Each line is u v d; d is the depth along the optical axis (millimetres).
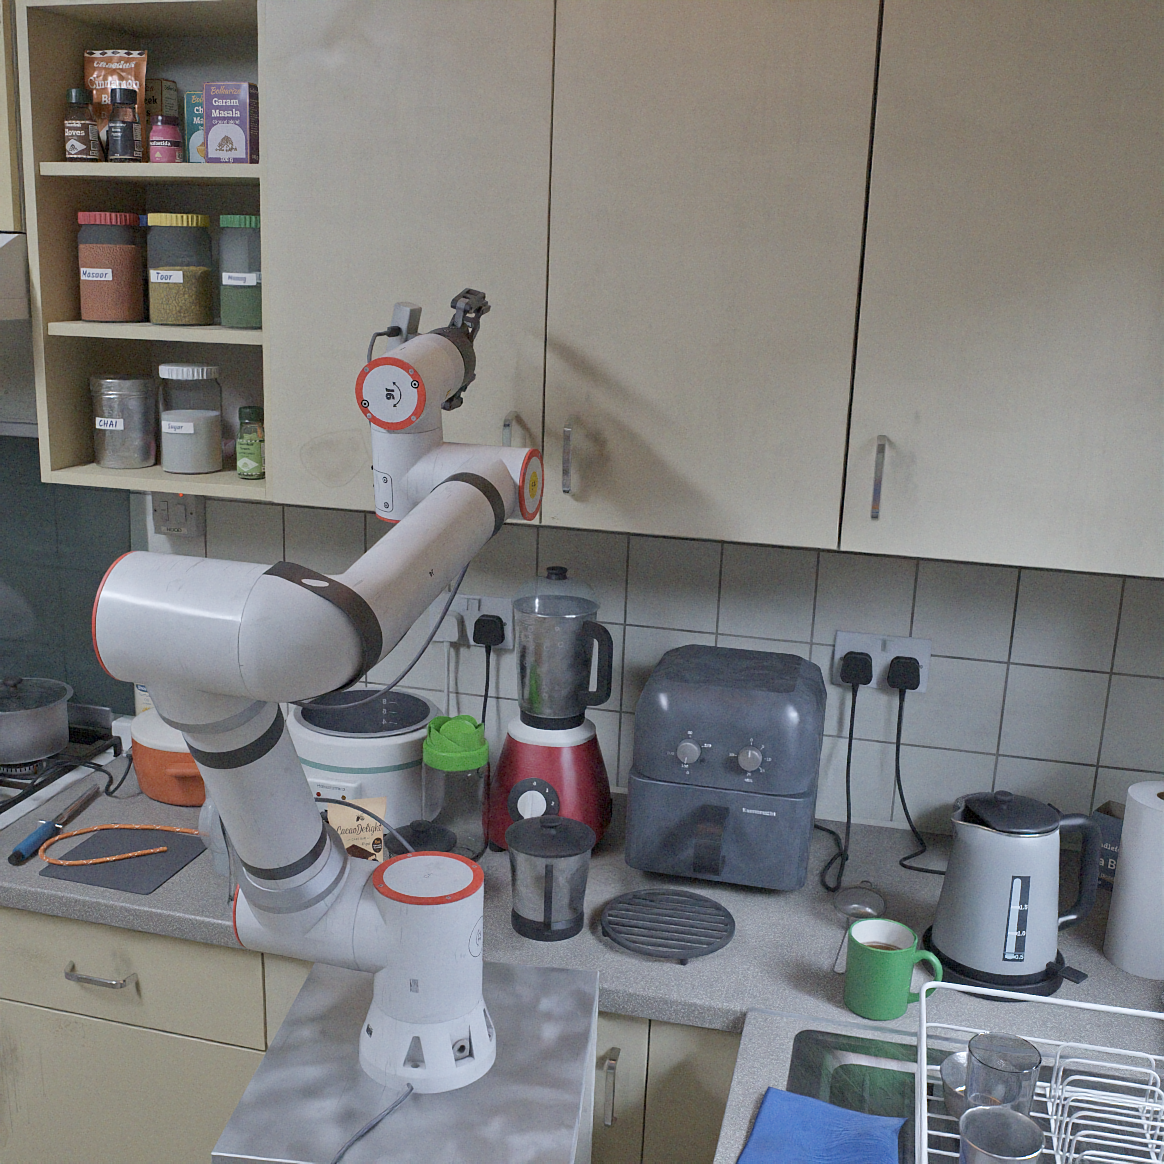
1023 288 1572
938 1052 1492
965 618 2001
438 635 2184
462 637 2201
